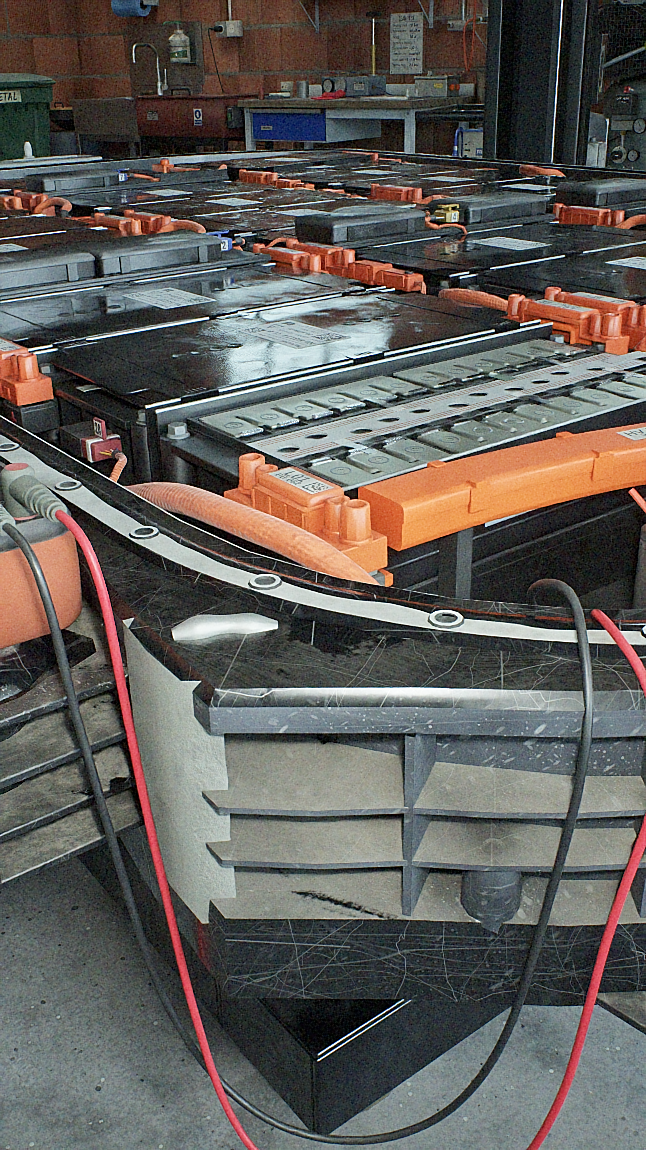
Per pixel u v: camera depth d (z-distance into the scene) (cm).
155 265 101.0
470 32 551.0
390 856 37.6
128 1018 132.5
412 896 38.3
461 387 68.7
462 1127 117.9
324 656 36.4
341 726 35.0
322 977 39.7
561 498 52.3
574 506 62.0
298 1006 107.3
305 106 555.7
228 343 76.7
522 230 123.1
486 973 39.1
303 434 60.6
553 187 162.1
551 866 37.0
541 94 288.2
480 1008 117.9
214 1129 118.4
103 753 44.2
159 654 37.8
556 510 61.0
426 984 39.6
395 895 39.4
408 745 35.4
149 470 65.7
